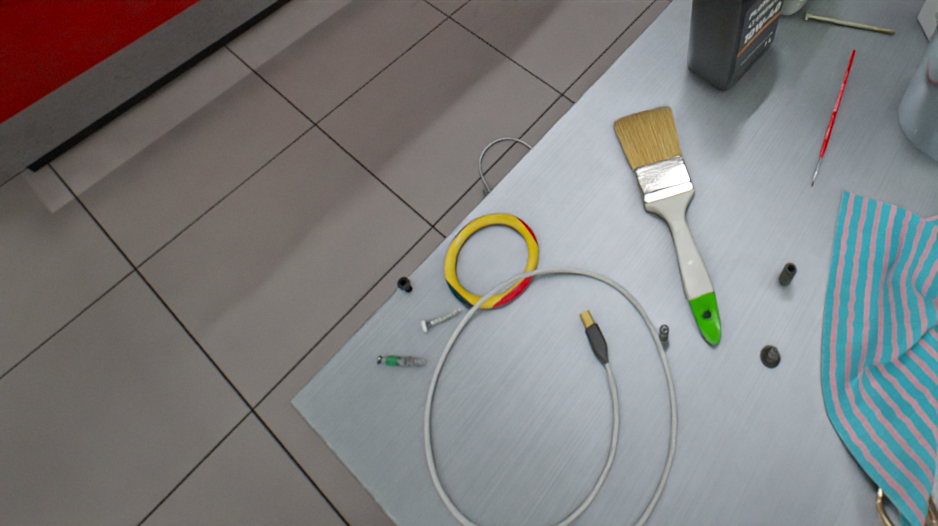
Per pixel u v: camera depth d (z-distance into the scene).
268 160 1.575
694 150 0.643
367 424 0.486
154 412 1.232
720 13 0.595
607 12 1.913
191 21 1.648
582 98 0.678
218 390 1.259
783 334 0.535
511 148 1.615
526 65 1.780
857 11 0.768
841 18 0.761
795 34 0.743
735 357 0.523
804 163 0.637
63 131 1.515
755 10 0.602
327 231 1.466
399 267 1.419
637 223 0.593
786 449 0.483
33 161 1.492
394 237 1.462
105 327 1.325
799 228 0.594
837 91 0.693
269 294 1.375
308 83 1.722
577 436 0.485
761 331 0.536
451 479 0.466
